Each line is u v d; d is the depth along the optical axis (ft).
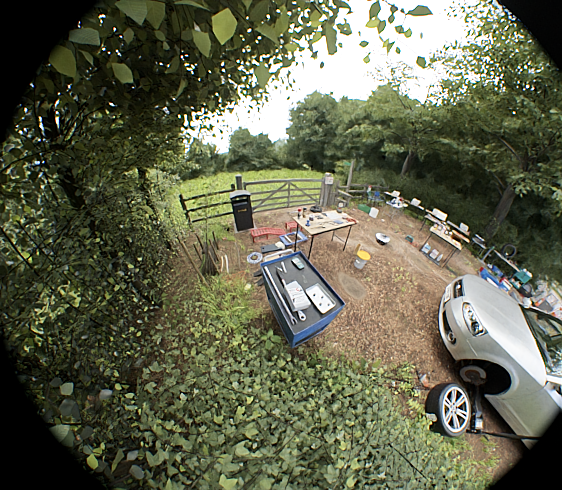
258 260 7.965
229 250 8.473
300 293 2.979
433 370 2.343
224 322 4.113
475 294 2.411
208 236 8.875
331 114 38.819
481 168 8.098
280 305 2.885
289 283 3.457
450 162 14.793
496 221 6.736
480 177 8.974
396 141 24.280
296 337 2.492
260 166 49.623
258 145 46.705
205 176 39.841
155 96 1.210
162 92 1.615
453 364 2.143
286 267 3.948
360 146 32.636
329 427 1.039
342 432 0.866
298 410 1.485
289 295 2.818
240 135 39.717
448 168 15.917
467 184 11.704
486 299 1.944
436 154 17.855
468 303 2.368
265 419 1.018
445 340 2.599
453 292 3.589
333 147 44.112
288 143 51.550
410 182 20.174
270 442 0.679
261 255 8.353
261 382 1.993
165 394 0.736
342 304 2.958
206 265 6.465
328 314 2.741
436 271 7.566
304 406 1.607
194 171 38.400
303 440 0.845
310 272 3.840
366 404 1.690
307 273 3.801
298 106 39.330
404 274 7.433
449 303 3.307
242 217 10.097
